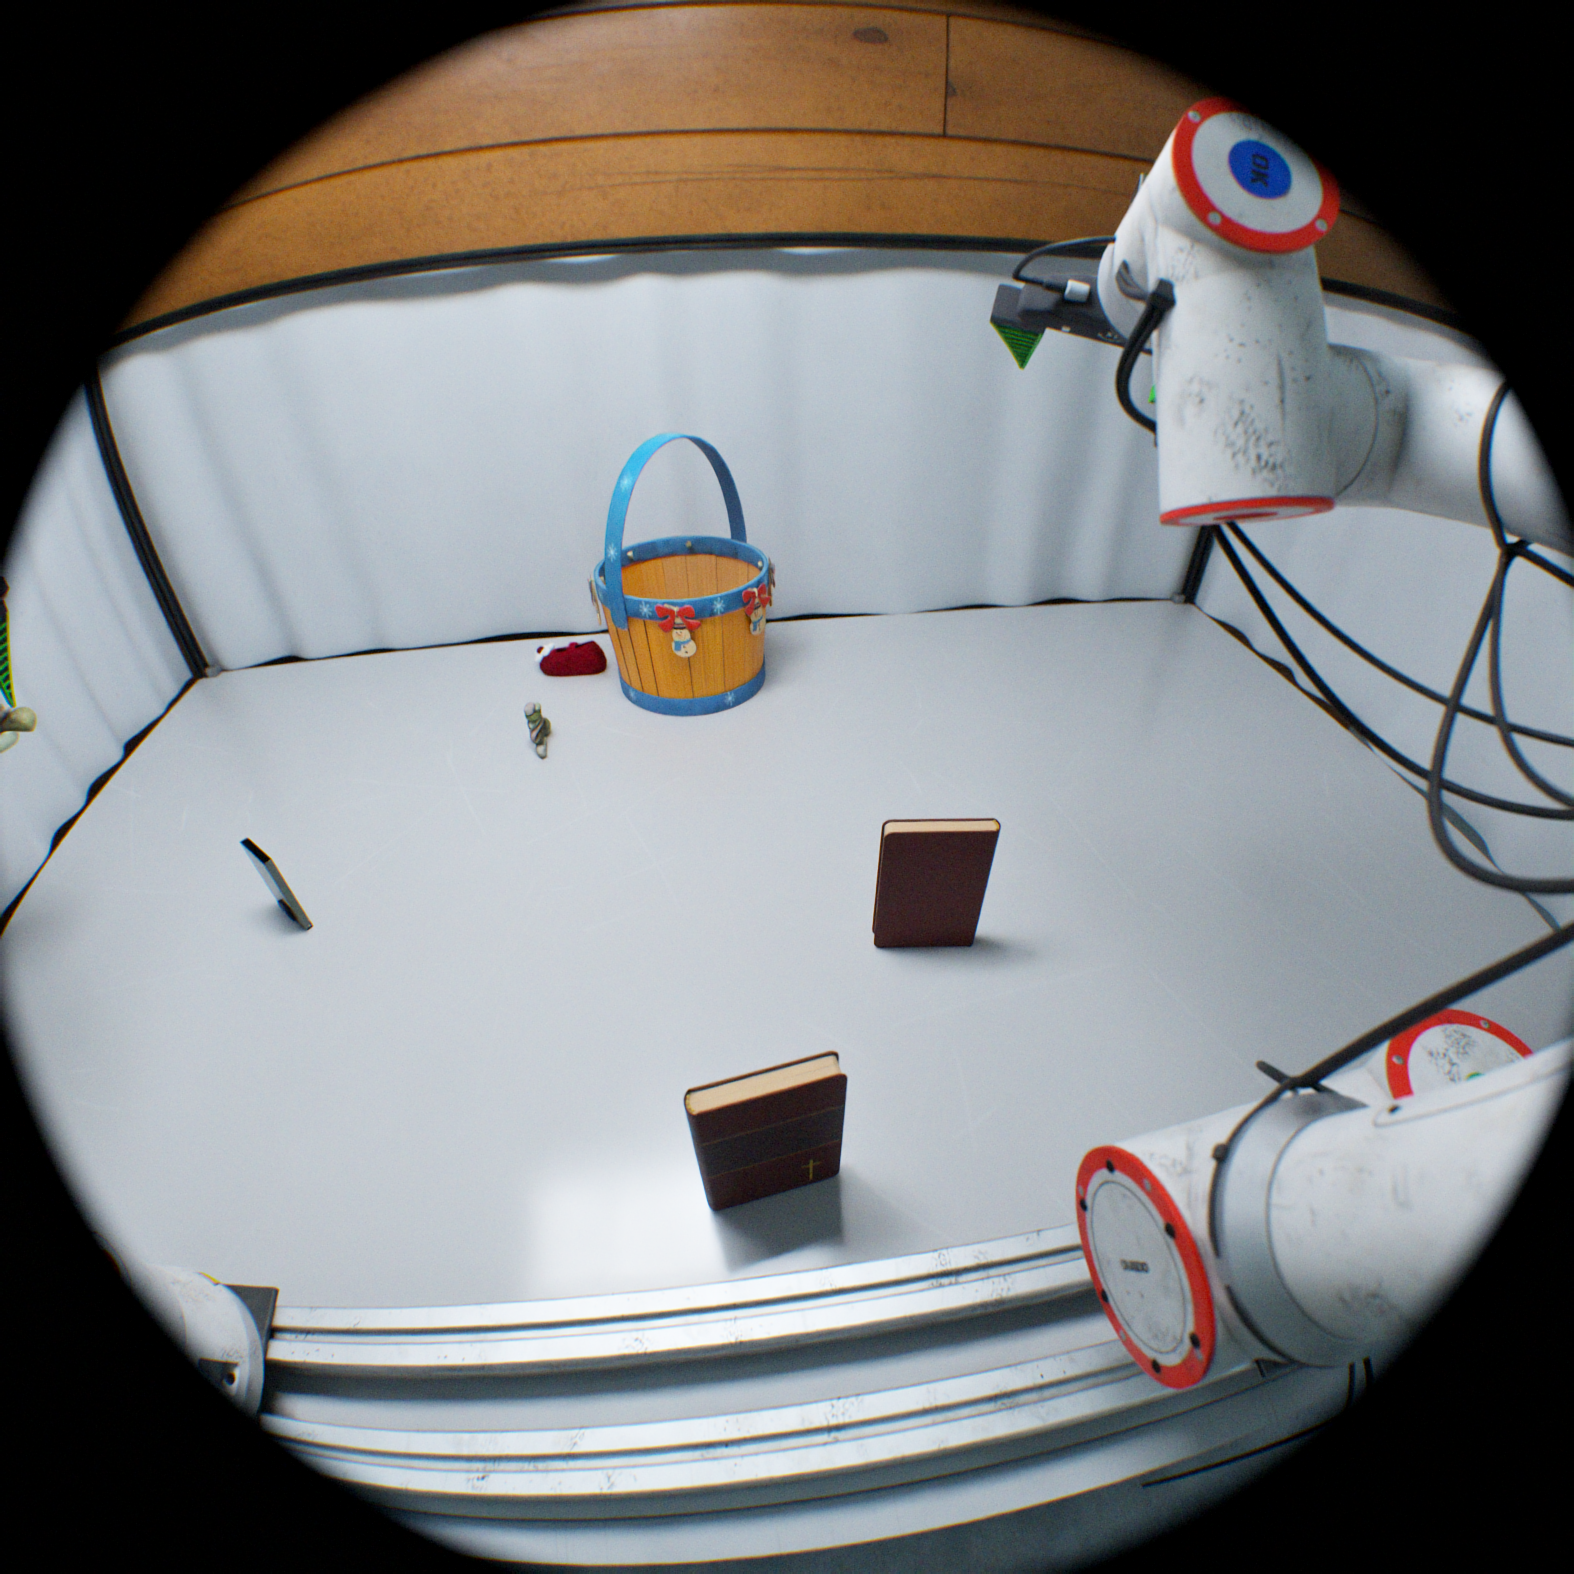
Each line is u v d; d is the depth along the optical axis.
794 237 0.920
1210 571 1.321
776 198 0.950
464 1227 0.513
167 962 0.701
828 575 1.290
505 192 0.893
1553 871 0.718
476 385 1.018
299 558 1.125
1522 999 0.640
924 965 0.707
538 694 1.118
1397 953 0.700
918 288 1.005
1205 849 0.832
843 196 0.958
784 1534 0.370
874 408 1.113
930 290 1.009
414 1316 0.429
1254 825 0.864
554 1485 0.358
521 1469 0.369
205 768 0.977
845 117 0.892
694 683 1.031
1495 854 0.801
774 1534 0.370
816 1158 0.516
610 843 0.849
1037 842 0.845
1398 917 0.739
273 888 0.724
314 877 0.805
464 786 0.937
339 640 1.226
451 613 1.229
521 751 0.998
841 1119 0.487
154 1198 0.505
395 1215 0.517
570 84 0.817
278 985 0.684
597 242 0.891
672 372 1.041
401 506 1.099
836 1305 0.443
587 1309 0.439
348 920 0.754
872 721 1.050
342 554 1.139
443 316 0.950
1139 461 1.221
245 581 1.144
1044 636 1.259
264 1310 0.415
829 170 0.934
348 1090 0.599
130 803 0.915
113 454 0.931
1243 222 0.255
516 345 0.985
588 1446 0.377
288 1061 0.618
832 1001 0.676
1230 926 0.739
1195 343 0.287
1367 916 0.742
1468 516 0.280
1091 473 1.235
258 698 1.129
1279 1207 0.248
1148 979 0.689
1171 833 0.854
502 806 0.904
